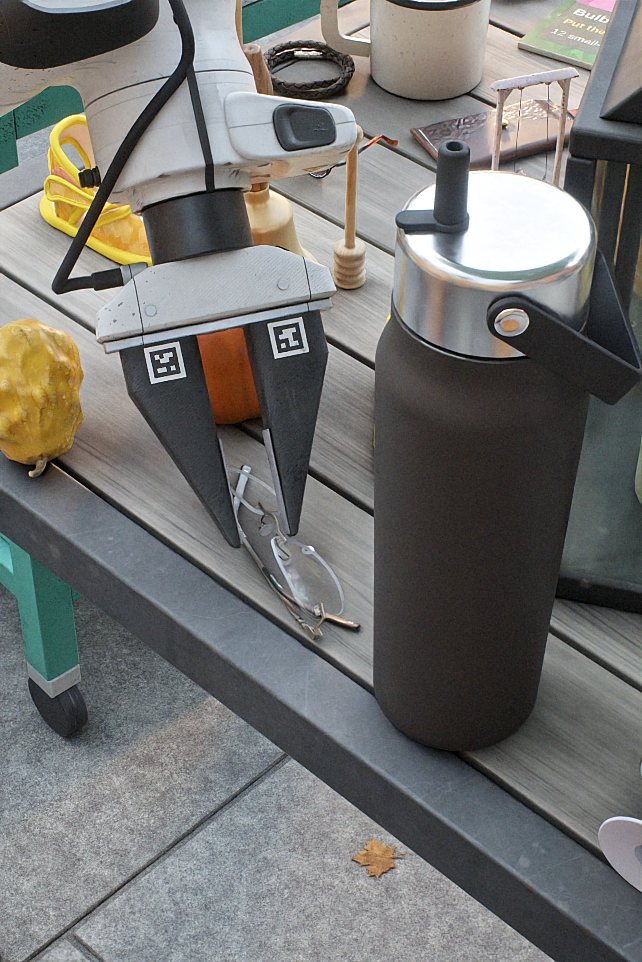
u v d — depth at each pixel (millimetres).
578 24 1351
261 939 1623
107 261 1130
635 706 860
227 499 910
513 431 693
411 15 1231
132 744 1790
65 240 1147
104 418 1016
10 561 1686
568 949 786
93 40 841
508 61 1320
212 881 1670
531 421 693
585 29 1345
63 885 1665
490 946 1619
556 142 1224
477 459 702
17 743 1790
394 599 782
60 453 976
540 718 854
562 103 1106
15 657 1875
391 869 1681
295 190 1191
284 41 1340
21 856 1689
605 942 764
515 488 715
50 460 998
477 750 839
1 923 1634
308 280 909
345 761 847
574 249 666
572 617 904
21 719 1813
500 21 1365
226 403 984
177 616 902
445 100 1278
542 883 785
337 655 883
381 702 841
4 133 1345
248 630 895
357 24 1360
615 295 720
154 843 1701
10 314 1088
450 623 770
